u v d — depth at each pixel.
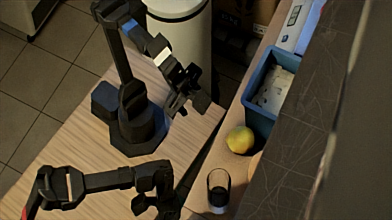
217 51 3.549
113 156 2.252
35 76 3.514
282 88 2.191
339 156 0.268
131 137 2.241
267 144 0.635
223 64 3.530
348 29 0.711
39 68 3.543
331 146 0.271
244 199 0.604
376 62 0.291
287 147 0.633
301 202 0.601
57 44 3.632
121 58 2.136
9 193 2.184
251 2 3.311
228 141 2.130
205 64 3.084
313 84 0.673
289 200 0.602
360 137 0.271
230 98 3.407
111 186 1.774
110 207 2.147
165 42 1.873
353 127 0.273
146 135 2.251
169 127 2.311
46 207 1.709
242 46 3.448
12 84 3.489
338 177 0.262
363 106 0.279
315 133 0.641
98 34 3.664
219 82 3.465
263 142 2.182
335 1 0.734
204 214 2.045
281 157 0.627
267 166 0.622
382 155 0.266
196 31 2.883
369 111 0.278
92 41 3.638
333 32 0.710
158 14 2.786
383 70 0.289
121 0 2.015
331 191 0.261
